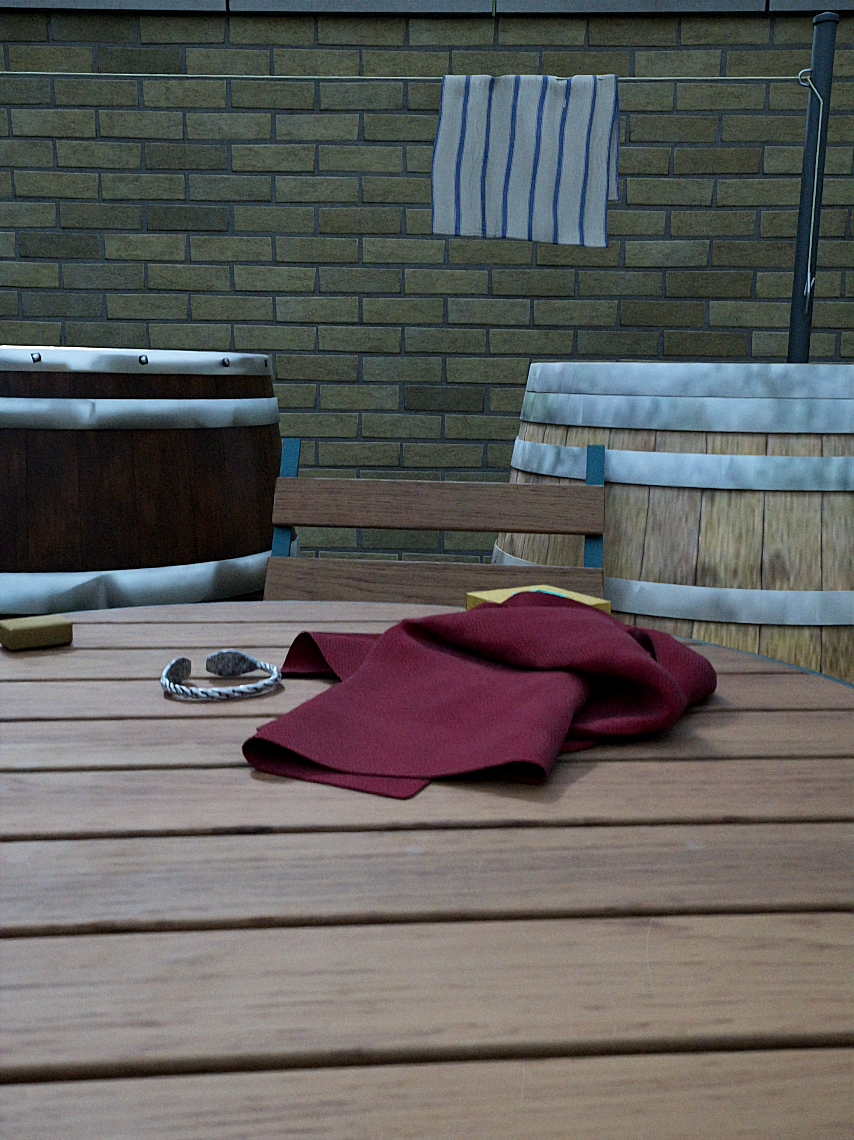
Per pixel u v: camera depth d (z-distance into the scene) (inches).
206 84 114.12
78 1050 13.15
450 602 53.88
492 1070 12.86
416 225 115.52
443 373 118.01
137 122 114.96
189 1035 13.45
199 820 19.79
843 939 16.02
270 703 26.80
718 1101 12.42
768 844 19.19
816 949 15.73
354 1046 13.28
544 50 112.28
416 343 117.48
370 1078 12.68
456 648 29.18
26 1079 12.85
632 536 55.53
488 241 115.53
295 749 22.24
